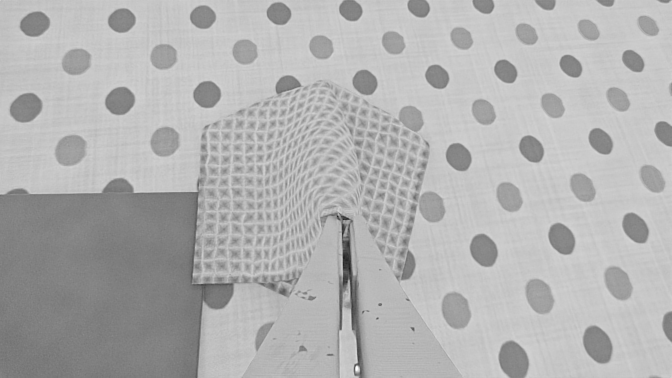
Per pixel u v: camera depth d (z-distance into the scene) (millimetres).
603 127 272
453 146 254
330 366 67
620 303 231
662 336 227
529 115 268
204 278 206
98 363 190
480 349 214
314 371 66
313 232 156
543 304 226
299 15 276
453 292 223
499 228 239
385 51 273
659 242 247
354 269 98
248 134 234
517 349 216
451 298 222
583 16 304
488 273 229
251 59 260
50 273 201
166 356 194
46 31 250
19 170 220
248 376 65
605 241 243
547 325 222
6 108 231
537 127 266
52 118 232
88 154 227
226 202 223
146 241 211
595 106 277
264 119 235
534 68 282
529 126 265
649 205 255
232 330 204
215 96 248
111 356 192
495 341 217
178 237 214
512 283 228
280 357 69
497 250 234
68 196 215
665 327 229
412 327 76
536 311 224
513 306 224
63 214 211
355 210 147
